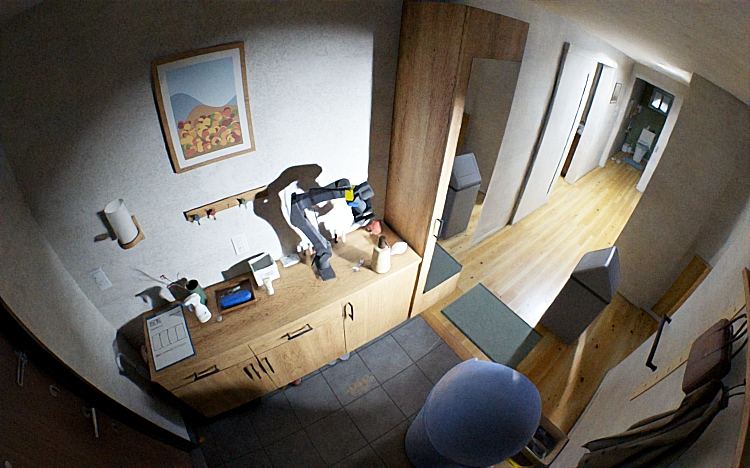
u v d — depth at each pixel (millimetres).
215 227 1179
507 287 2581
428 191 1427
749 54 338
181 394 1032
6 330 278
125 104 686
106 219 809
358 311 1557
